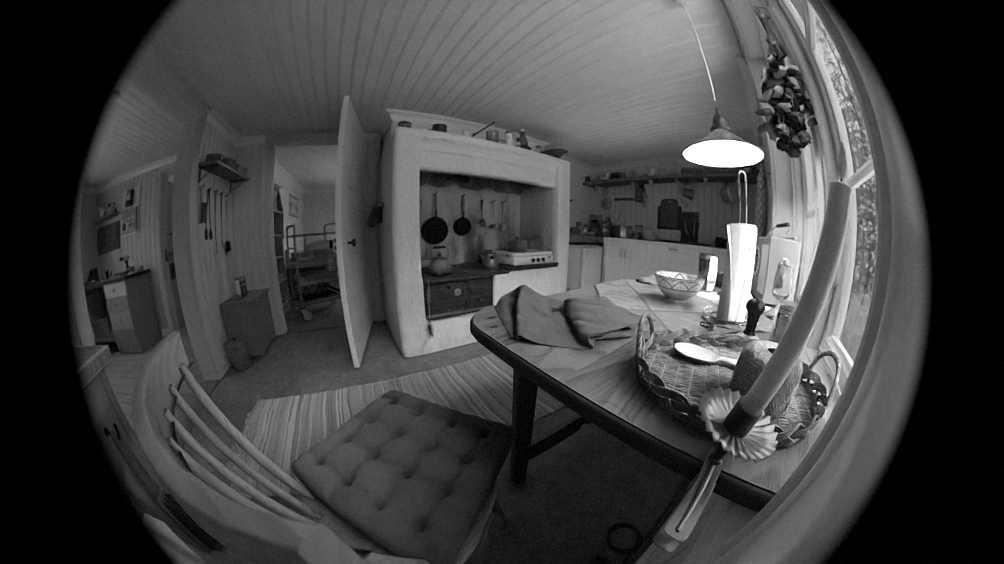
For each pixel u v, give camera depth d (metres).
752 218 1.763
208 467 0.380
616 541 0.466
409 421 0.514
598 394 0.260
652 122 1.667
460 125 2.028
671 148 2.148
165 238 1.096
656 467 0.745
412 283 1.694
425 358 1.768
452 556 0.217
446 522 0.265
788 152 0.298
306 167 3.013
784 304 0.255
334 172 3.627
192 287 0.828
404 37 0.825
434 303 1.807
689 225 2.443
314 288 3.161
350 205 1.589
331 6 0.465
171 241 1.319
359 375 1.456
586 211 3.559
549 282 2.446
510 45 0.964
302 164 2.827
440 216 2.363
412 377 1.497
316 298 2.517
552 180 2.324
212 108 0.679
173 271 1.348
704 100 1.085
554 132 2.247
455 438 0.464
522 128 2.191
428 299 1.688
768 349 0.170
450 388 1.409
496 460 0.419
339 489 0.290
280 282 2.324
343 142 1.229
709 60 0.688
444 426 0.508
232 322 1.247
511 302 0.581
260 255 1.681
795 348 0.084
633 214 3.095
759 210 1.177
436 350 1.885
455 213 2.443
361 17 0.602
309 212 4.802
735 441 0.108
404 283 1.661
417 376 1.514
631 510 0.576
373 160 2.140
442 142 1.642
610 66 1.047
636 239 2.542
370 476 0.332
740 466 0.112
